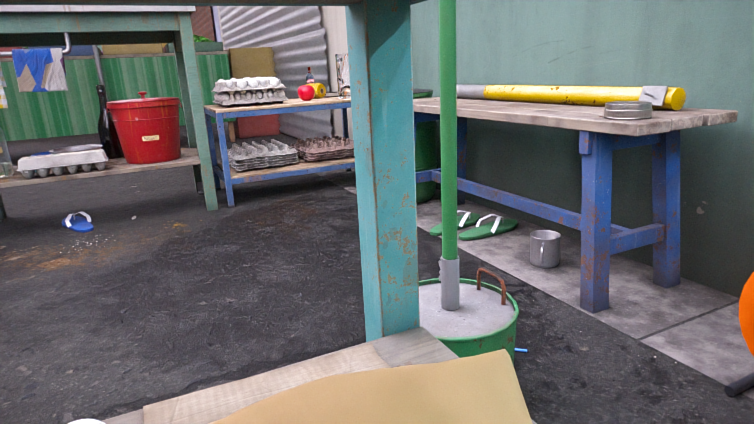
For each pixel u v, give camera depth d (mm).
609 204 1088
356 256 1527
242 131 4472
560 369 922
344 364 441
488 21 1782
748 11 1038
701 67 1142
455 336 759
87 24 1793
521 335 1042
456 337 743
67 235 1888
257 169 2272
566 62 1493
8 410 886
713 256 1189
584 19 1410
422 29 2185
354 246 1614
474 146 1981
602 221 1086
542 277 1312
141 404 884
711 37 1112
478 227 1688
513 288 1259
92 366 1010
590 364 932
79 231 1915
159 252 1652
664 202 1173
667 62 1212
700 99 1156
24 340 1127
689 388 852
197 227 1904
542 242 1350
